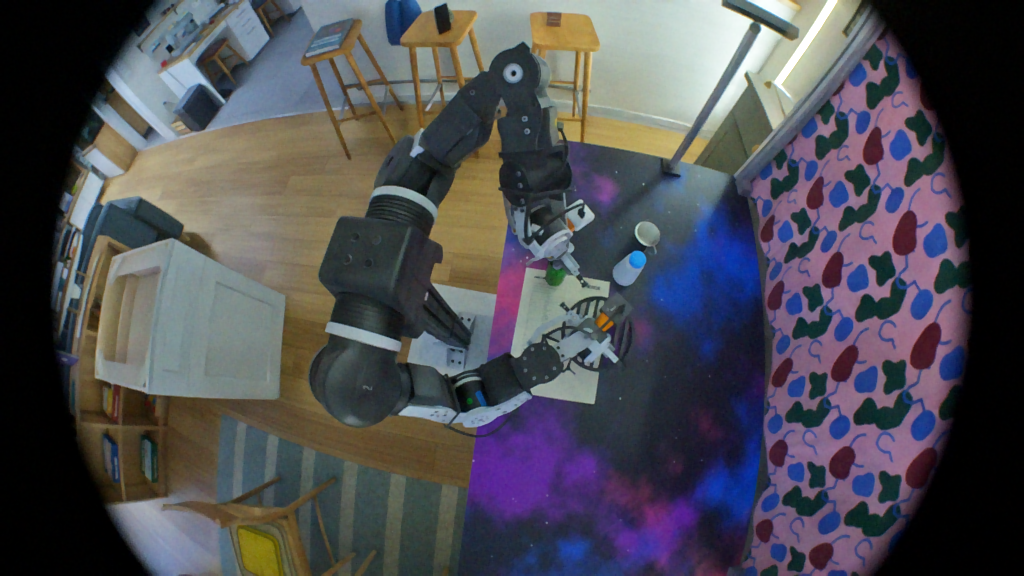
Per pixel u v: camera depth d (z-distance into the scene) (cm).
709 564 56.8
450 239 171.8
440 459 140.0
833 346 50.4
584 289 78.3
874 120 36.1
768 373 83.8
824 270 54.6
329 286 36.2
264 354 130.2
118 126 170.4
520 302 77.5
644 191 86.6
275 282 166.2
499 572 58.9
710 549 58.2
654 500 63.3
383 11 135.2
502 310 77.0
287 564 82.5
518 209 42.5
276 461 136.2
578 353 50.1
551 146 35.9
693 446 66.7
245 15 199.3
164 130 200.0
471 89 34.1
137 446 116.6
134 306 86.4
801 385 57.4
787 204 69.6
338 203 180.4
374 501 132.5
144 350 80.9
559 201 45.5
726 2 37.8
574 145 91.2
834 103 46.0
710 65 142.0
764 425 66.6
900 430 27.2
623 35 139.5
